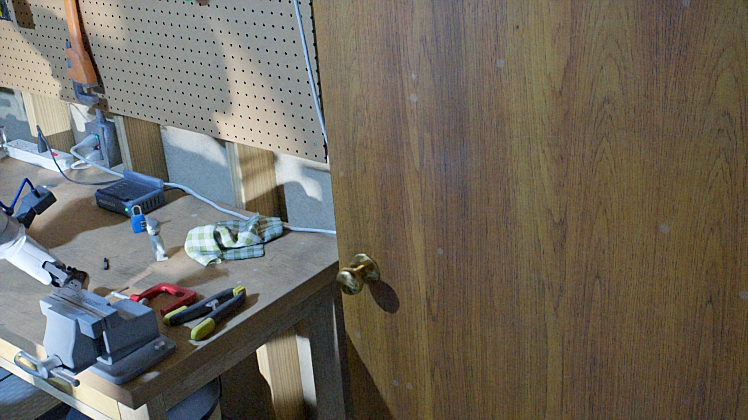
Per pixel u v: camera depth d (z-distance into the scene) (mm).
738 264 1301
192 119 2019
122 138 2283
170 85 2022
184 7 1893
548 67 1337
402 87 1489
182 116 2037
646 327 1423
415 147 1523
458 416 1719
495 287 1550
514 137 1414
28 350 1647
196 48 1918
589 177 1372
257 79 1837
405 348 1722
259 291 1728
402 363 1742
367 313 1739
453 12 1384
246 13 1785
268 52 1788
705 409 1425
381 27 1464
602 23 1267
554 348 1535
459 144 1474
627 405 1502
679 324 1390
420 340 1693
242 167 2042
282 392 2329
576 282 1459
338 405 2067
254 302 1692
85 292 1512
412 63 1460
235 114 1921
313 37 1698
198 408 2055
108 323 1444
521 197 1451
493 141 1437
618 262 1404
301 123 1806
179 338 1597
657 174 1312
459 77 1424
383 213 1618
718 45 1195
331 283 1921
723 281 1324
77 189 2251
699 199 1293
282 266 1812
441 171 1514
